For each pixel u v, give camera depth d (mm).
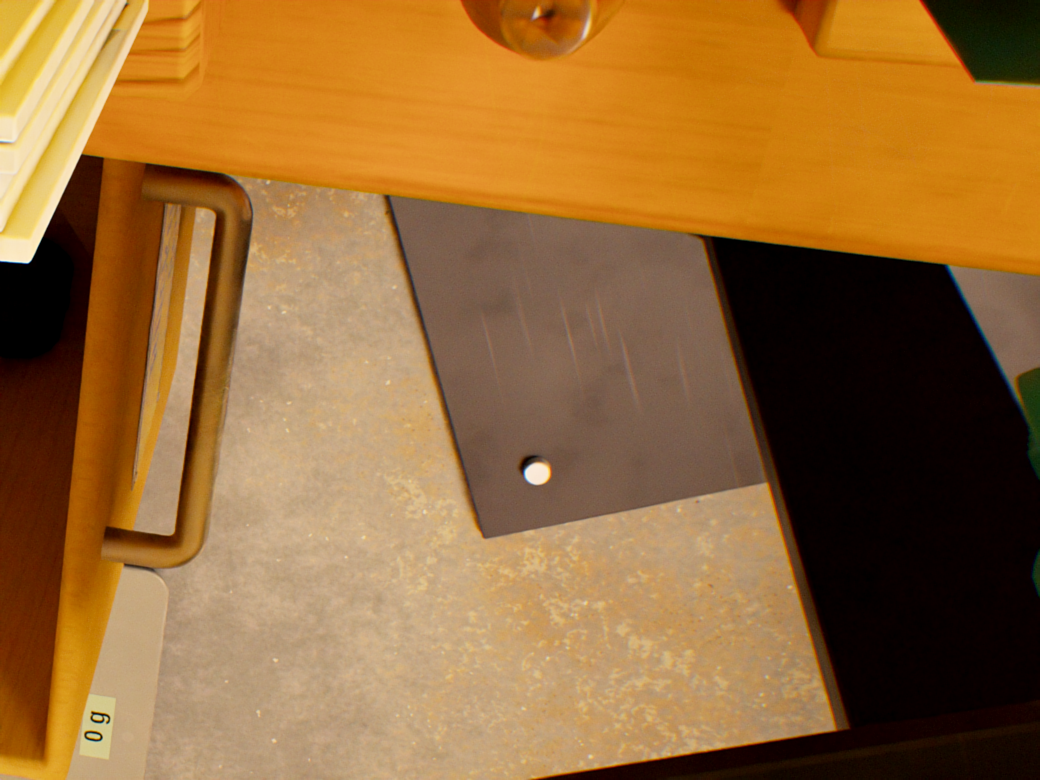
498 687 1635
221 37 458
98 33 344
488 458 1528
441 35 450
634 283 1448
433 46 452
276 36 456
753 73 444
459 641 1621
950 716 546
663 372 1475
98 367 880
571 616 1595
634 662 1605
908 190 451
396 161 465
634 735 1636
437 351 1495
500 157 461
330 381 1534
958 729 540
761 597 1561
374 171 467
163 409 1308
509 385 1498
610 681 1616
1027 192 447
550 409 1502
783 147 450
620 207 462
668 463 1508
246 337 1528
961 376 963
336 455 1562
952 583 828
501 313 1473
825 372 1006
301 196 1470
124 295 891
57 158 298
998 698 760
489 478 1536
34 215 277
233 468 1581
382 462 1558
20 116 265
